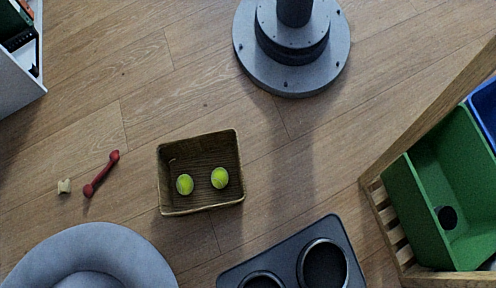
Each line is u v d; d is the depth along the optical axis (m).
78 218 1.086
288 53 1.118
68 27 1.460
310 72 1.148
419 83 1.130
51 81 1.344
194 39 1.323
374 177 0.922
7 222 1.107
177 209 1.059
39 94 1.305
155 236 1.036
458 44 1.176
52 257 0.931
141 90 1.259
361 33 1.246
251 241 0.997
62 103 1.288
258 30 1.179
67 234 0.982
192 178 1.095
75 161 1.175
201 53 1.291
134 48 1.346
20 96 1.254
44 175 1.168
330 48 1.178
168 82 1.257
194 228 1.033
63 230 1.020
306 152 1.087
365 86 1.153
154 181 1.110
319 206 1.011
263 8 1.166
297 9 1.033
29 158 1.206
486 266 0.646
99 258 0.896
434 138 0.946
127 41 1.367
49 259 0.925
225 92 1.211
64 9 1.517
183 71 1.268
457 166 0.862
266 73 1.167
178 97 1.226
